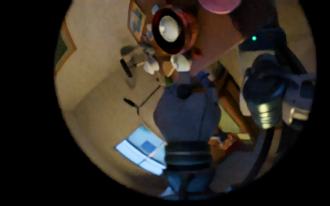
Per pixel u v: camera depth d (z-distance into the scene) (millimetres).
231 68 1029
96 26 361
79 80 428
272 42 391
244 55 619
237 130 883
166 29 269
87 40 348
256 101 100
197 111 92
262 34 427
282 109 65
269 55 161
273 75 98
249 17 163
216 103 134
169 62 465
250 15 158
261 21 144
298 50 265
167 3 283
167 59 509
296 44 270
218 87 870
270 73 96
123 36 780
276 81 84
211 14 231
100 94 849
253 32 180
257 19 150
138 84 1279
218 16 222
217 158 970
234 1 148
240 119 833
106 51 693
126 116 968
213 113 94
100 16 331
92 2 163
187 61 325
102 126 642
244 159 756
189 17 209
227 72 1066
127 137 872
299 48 243
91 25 302
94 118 606
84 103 571
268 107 81
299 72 97
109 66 930
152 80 1429
